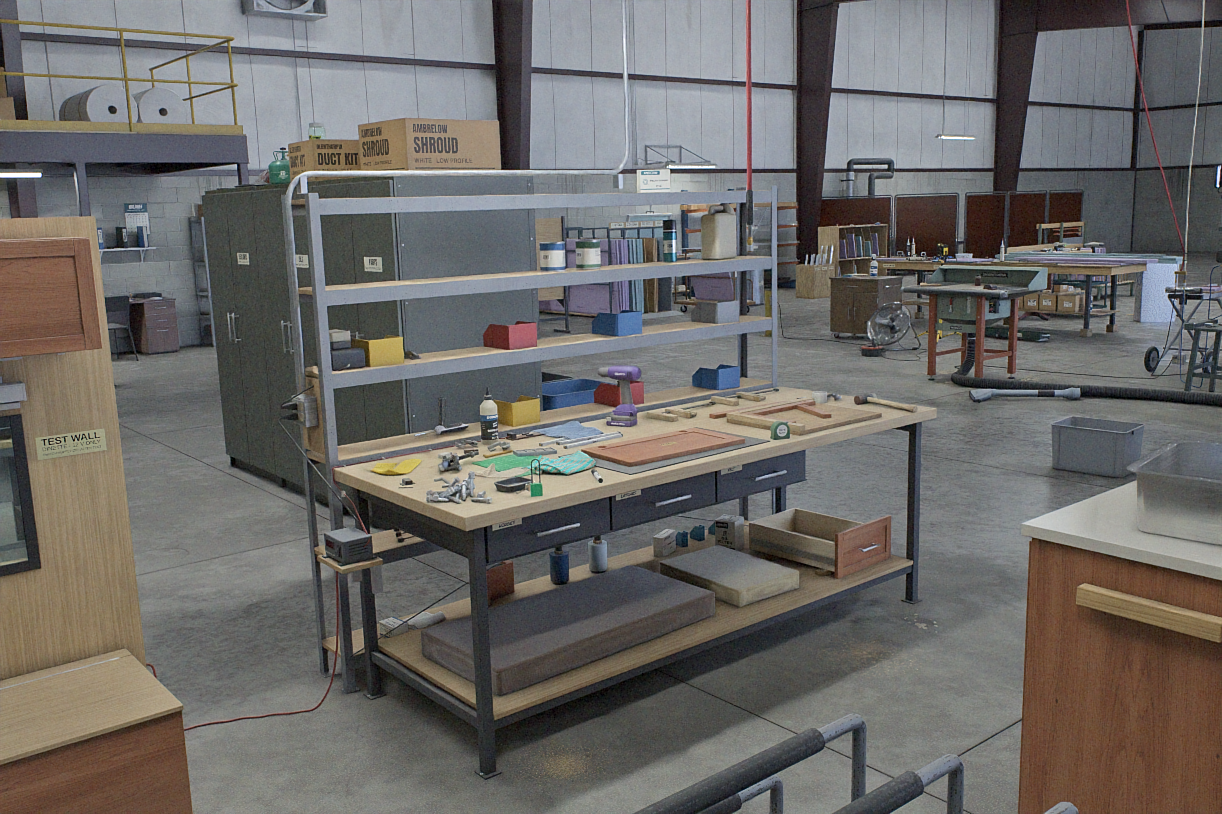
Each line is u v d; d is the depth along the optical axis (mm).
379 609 5013
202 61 15630
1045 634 2685
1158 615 2420
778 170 23134
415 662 3913
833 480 7081
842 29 24112
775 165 23316
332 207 3868
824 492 6796
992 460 7489
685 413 4702
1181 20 24294
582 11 19651
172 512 6788
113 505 3534
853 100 24662
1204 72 31279
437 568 5566
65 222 3342
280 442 7174
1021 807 2805
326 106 16850
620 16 20208
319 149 6352
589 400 6615
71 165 14544
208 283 15375
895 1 25138
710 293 18324
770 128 23045
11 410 3312
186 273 15675
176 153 12272
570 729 3801
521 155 18277
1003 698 3937
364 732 3825
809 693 4024
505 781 3468
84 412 3443
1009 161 27929
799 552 4806
